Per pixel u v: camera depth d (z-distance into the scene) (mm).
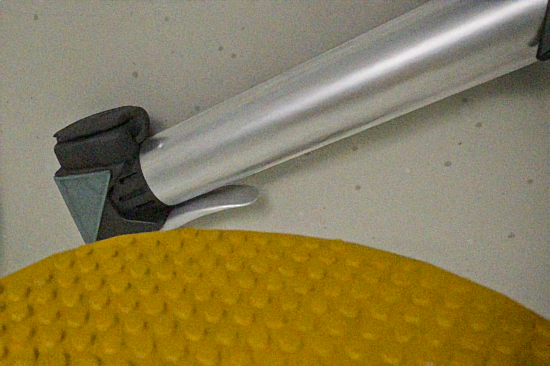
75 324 75
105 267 87
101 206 189
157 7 178
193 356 70
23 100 211
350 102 148
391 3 158
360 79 145
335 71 148
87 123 186
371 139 180
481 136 170
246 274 84
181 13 177
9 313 78
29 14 192
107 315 76
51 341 72
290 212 203
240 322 75
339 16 163
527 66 156
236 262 87
